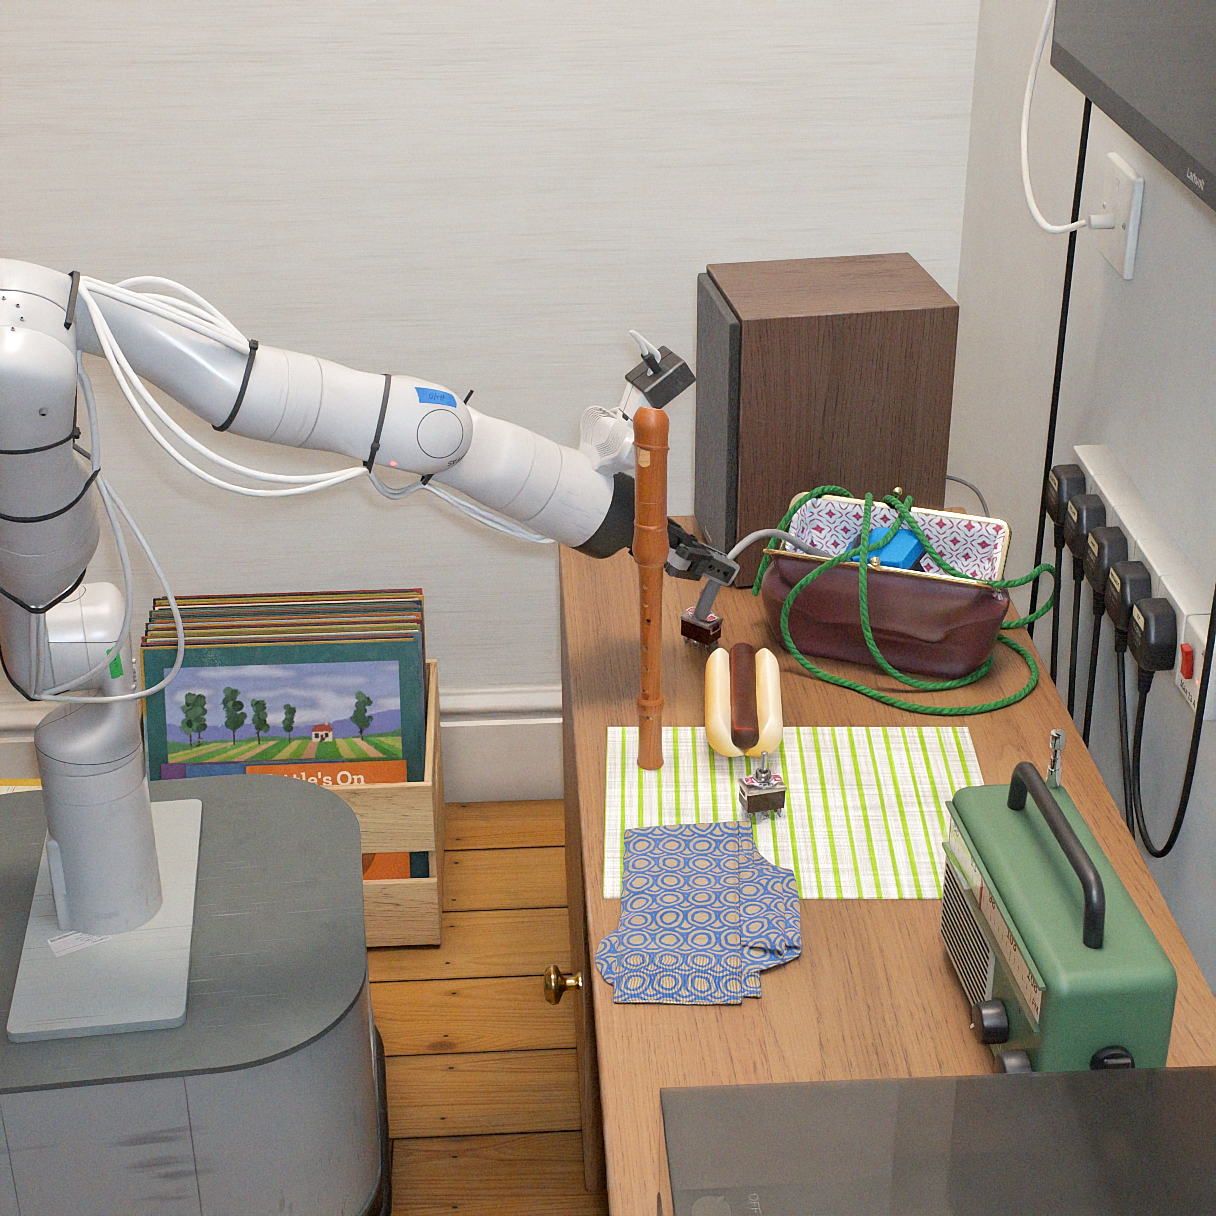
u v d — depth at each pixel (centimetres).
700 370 194.2
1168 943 142.0
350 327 232.7
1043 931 121.0
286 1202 179.8
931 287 185.6
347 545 245.3
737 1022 134.6
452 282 230.9
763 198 228.4
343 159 223.7
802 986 137.9
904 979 138.5
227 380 145.5
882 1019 134.8
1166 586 153.7
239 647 233.5
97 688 179.8
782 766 162.6
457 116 222.3
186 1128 173.3
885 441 186.2
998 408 216.8
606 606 188.1
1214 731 152.9
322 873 195.4
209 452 141.2
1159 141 132.5
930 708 169.8
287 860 197.4
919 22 220.4
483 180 225.7
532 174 225.7
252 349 145.9
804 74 222.3
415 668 234.7
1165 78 130.8
